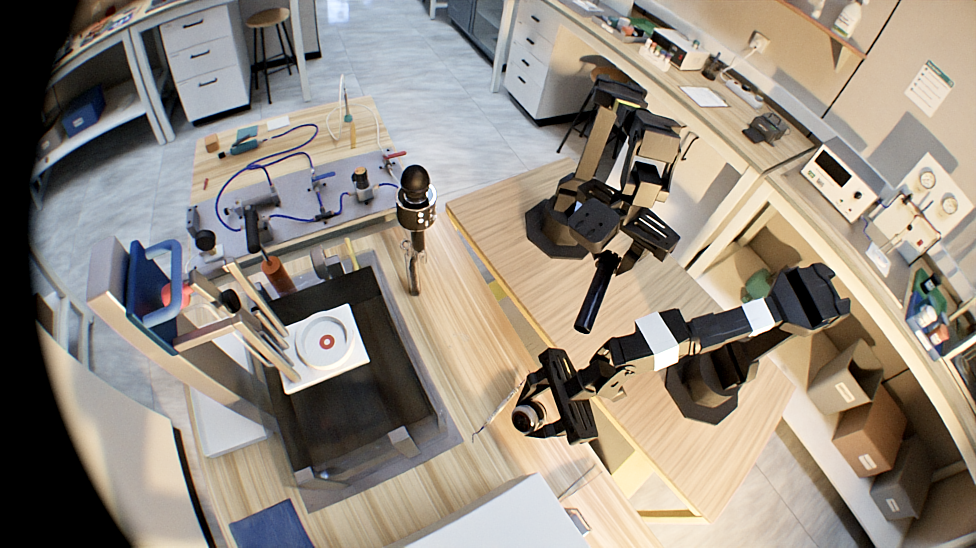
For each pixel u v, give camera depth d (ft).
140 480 1.540
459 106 8.347
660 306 3.052
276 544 1.212
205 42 4.819
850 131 4.780
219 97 5.771
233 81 5.781
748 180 4.341
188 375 0.839
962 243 3.594
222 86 5.670
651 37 5.652
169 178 4.923
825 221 3.816
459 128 7.813
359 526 1.467
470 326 2.428
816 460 4.293
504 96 9.087
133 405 2.039
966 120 3.155
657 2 6.883
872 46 4.037
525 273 2.931
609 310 2.904
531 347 4.238
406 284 2.495
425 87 8.552
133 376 2.849
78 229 3.402
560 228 3.034
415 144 7.150
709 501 2.062
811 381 5.184
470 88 8.970
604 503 1.881
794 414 4.719
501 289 5.014
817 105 5.106
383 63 8.882
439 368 2.188
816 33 4.686
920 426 4.402
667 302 3.098
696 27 6.330
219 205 2.311
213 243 1.976
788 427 5.100
